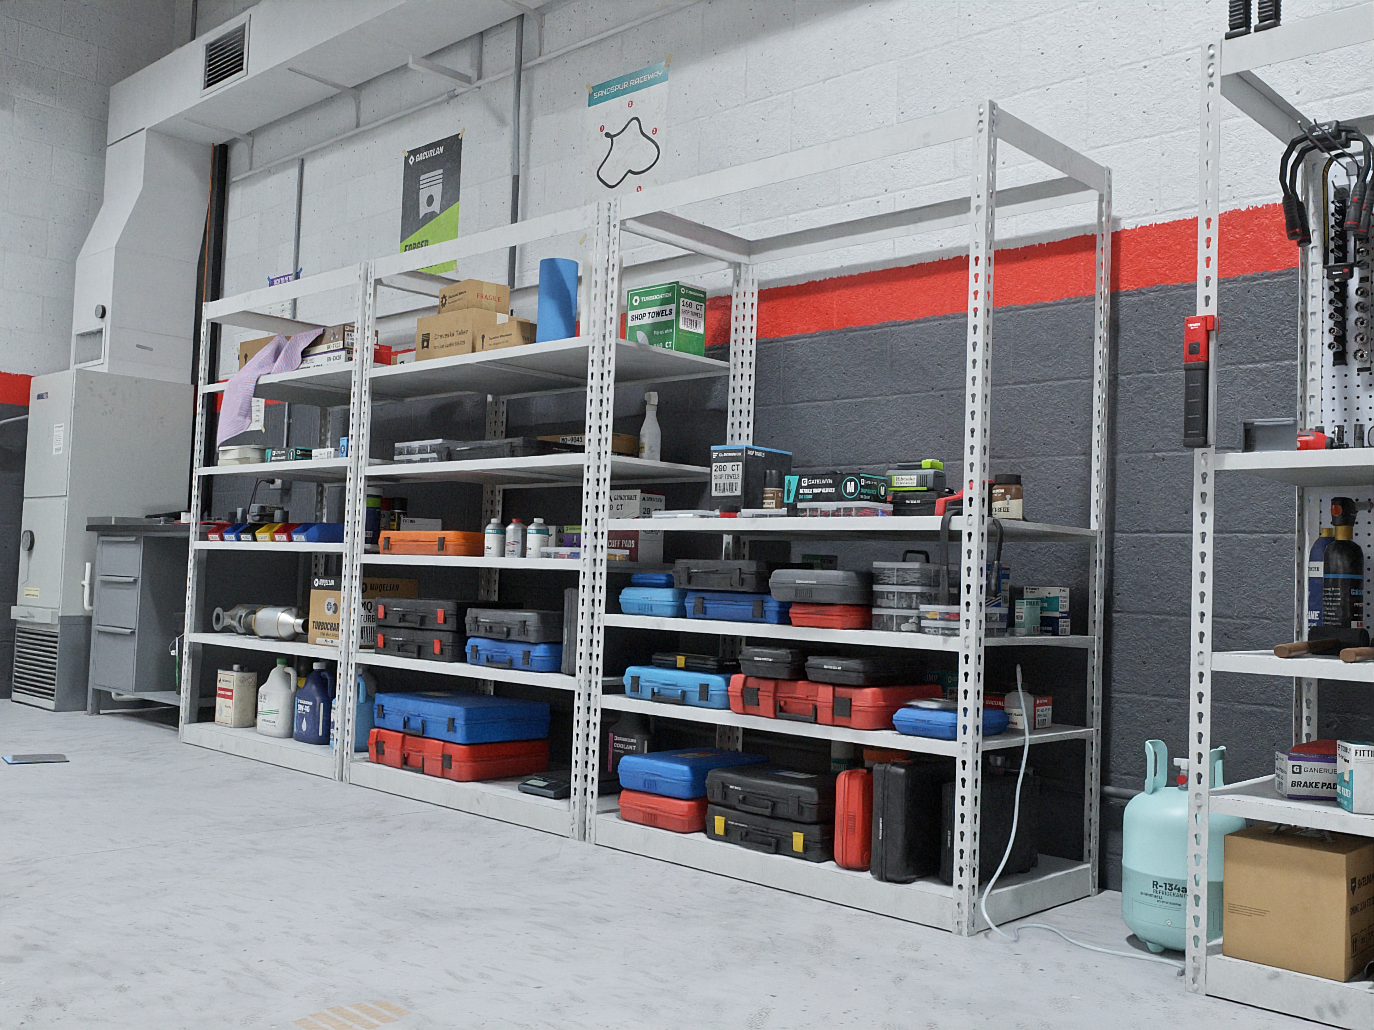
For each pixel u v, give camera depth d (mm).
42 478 6444
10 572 6709
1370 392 2849
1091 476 3361
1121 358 3324
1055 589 3191
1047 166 3504
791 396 4071
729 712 3289
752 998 2305
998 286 3585
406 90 5683
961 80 3710
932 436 3702
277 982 2296
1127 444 3299
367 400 4503
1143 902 2686
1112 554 3308
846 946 2660
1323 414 2913
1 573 6677
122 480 6417
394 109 5740
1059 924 2900
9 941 2481
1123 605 3279
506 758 4207
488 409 4971
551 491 4841
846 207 3967
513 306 4948
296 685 5025
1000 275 3583
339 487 5858
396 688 5453
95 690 6123
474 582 5130
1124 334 3322
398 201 5672
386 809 3991
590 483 3680
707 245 3983
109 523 6004
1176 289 3235
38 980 2259
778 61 4195
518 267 5061
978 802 2801
